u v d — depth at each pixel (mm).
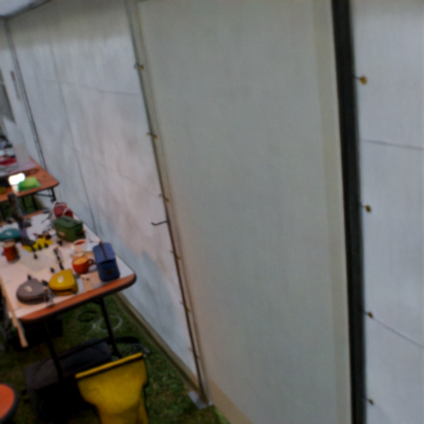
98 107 2721
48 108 3911
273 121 1355
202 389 2666
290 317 1608
